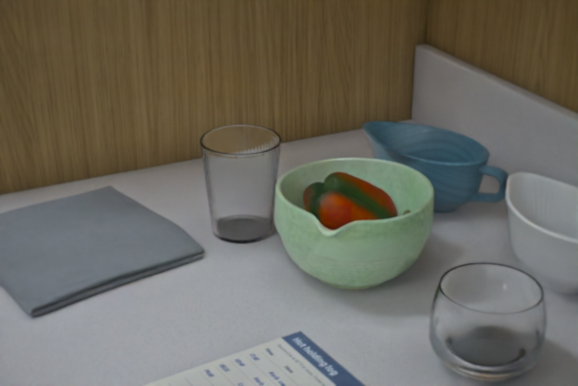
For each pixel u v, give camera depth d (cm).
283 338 84.9
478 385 79.3
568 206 97.7
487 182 114.4
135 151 116.9
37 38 106.7
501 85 114.5
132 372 80.8
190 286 93.1
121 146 115.8
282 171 117.1
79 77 110.4
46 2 105.7
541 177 99.3
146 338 85.3
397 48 127.8
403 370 81.1
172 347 84.0
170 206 108.6
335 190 89.9
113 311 89.2
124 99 113.8
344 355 83.0
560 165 107.6
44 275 92.6
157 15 111.7
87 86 111.2
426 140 112.1
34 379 79.9
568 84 106.8
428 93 128.0
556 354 83.2
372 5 123.7
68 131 112.2
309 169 97.6
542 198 99.2
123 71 112.4
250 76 119.9
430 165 102.9
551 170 109.1
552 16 107.1
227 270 95.9
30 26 105.9
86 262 94.8
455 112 123.4
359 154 121.8
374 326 87.0
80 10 107.6
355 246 86.7
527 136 111.7
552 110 107.3
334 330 86.4
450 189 103.8
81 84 110.8
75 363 81.9
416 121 132.0
